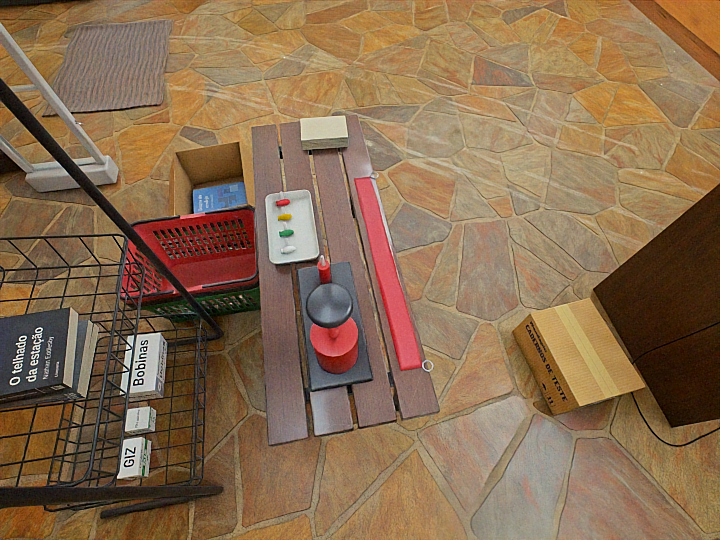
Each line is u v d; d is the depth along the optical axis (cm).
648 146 185.6
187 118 194.3
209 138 186.5
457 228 158.7
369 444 115.6
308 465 112.6
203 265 141.9
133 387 99.4
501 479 111.0
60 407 120.7
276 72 215.6
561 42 233.8
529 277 146.6
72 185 166.6
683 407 113.2
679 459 114.1
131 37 232.5
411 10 253.4
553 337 116.1
